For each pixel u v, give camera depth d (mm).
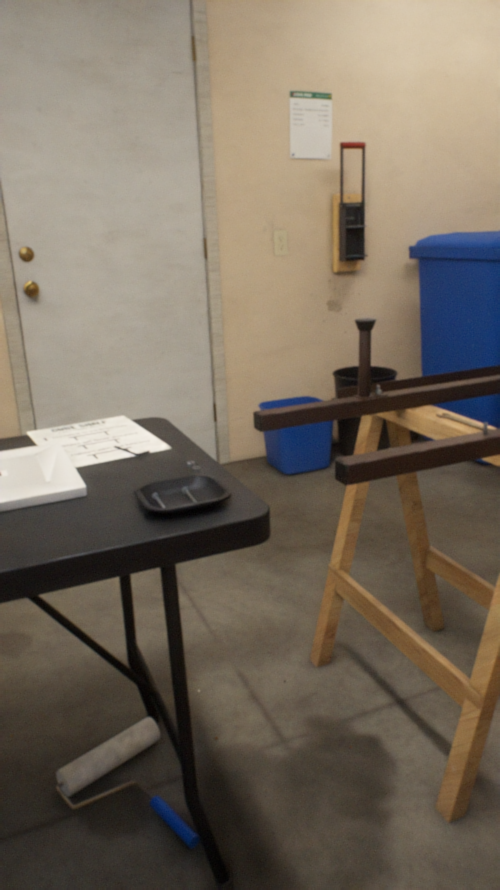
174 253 3042
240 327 3262
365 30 3110
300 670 1811
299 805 1391
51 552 879
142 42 2759
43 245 2819
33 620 2095
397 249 3486
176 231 3019
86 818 1380
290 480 3156
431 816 1353
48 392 2989
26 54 2612
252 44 2931
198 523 948
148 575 2340
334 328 3466
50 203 2786
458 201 3552
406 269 3540
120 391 3115
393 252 3482
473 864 1249
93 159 2806
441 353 3350
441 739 1552
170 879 1243
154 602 2169
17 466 1159
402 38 3190
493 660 1261
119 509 1006
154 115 2852
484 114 3473
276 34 2959
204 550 941
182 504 1011
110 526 949
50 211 2795
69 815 1389
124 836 1335
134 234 2951
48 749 1568
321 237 3302
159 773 1487
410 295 3592
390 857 1269
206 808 1392
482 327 3044
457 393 1599
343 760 1502
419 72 3270
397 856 1271
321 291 3380
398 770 1469
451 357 3285
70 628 1218
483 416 3166
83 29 2664
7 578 841
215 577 2309
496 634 1258
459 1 3253
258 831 1335
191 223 3035
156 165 2910
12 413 2953
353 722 1615
